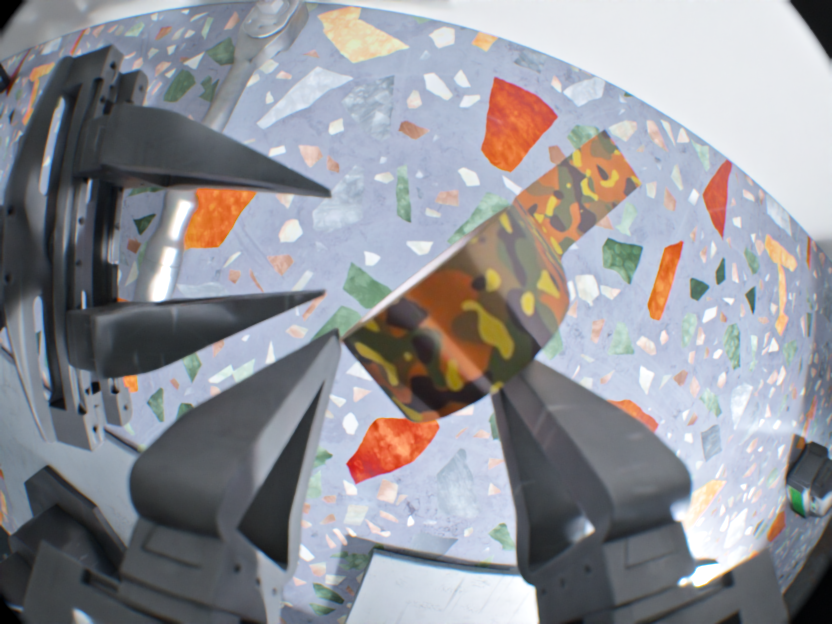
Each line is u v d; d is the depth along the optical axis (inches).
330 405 8.52
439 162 8.00
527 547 3.00
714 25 3.66
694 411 8.47
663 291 8.18
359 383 8.46
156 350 3.55
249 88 7.84
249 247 8.21
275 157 8.02
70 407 3.51
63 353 3.41
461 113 7.88
